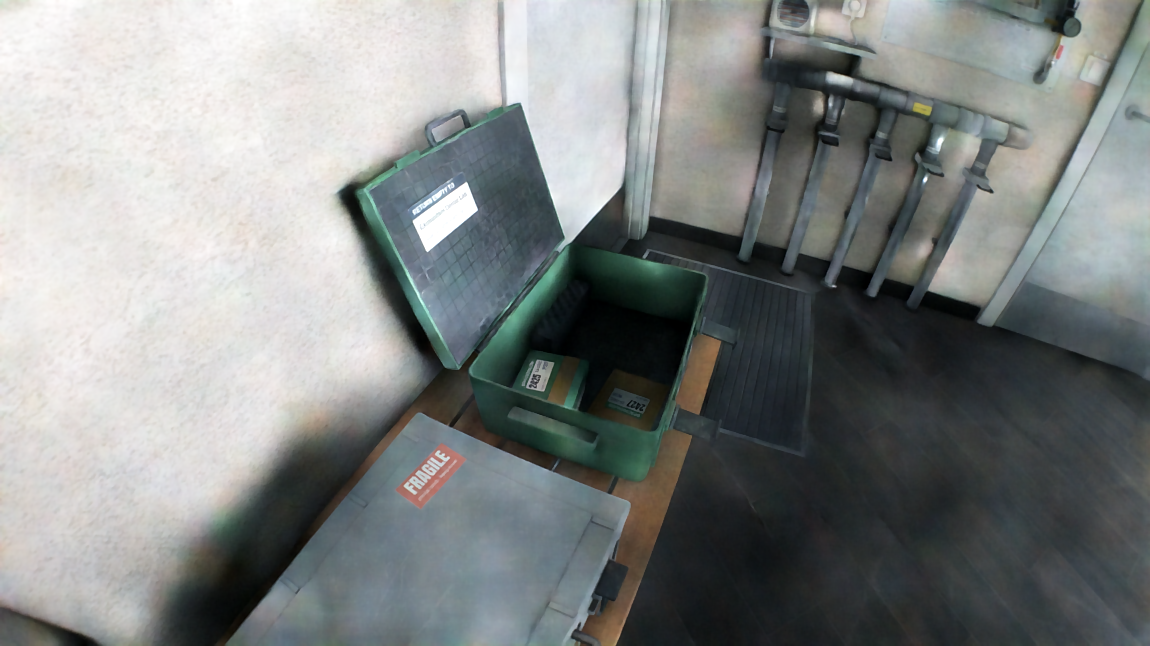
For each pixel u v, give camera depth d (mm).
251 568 474
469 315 633
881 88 1288
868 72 1342
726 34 1461
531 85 971
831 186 1643
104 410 286
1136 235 1166
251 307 422
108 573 293
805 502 1075
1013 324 1603
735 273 1847
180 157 307
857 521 1025
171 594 362
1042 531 943
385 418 700
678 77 1627
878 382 1401
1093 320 1413
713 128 1699
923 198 1509
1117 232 1200
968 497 1052
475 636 338
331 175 477
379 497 433
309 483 560
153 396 331
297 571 362
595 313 901
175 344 346
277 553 517
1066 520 957
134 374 310
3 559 205
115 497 301
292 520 538
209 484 405
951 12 1105
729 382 1388
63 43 192
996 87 1172
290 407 505
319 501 585
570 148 1272
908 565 921
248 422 447
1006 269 1498
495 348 681
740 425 1263
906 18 1181
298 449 530
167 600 357
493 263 681
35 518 231
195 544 392
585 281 918
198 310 363
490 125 663
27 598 221
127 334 298
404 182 518
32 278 217
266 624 319
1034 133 1188
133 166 271
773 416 1288
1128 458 1095
